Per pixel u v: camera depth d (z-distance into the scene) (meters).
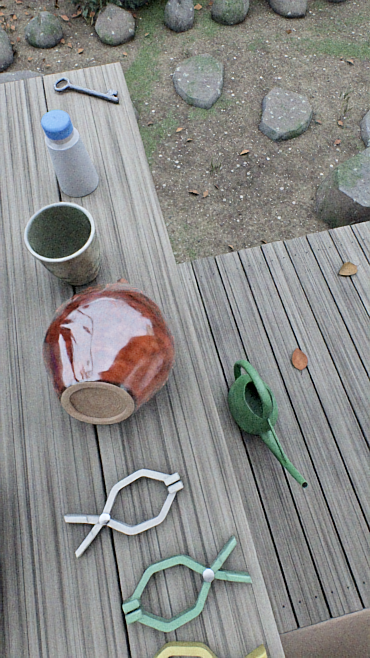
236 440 1.151
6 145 0.574
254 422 1.029
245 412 1.036
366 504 1.077
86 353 0.300
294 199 1.928
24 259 0.496
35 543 0.371
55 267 0.406
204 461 0.396
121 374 0.302
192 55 2.374
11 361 0.443
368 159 1.775
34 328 0.458
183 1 2.358
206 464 0.395
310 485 1.099
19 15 2.574
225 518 0.375
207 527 0.372
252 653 0.330
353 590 1.000
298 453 1.133
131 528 0.362
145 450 0.401
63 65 2.366
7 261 0.495
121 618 0.346
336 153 2.039
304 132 2.103
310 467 1.117
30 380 0.433
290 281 1.355
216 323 1.299
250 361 1.245
